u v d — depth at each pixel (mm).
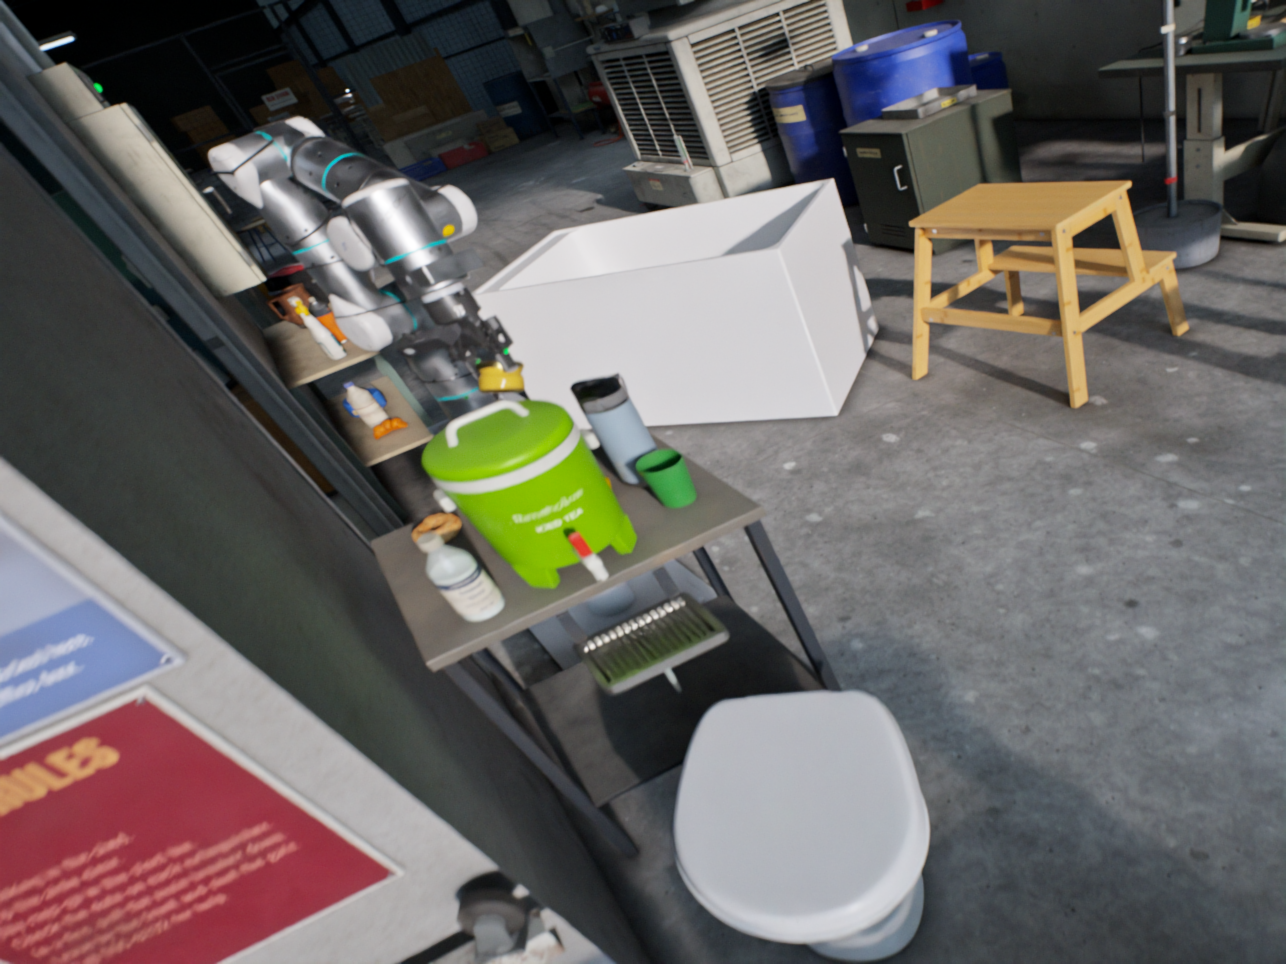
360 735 925
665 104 5064
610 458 1470
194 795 819
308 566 1272
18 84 2068
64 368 891
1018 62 5039
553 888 1241
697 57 4650
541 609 1290
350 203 1223
